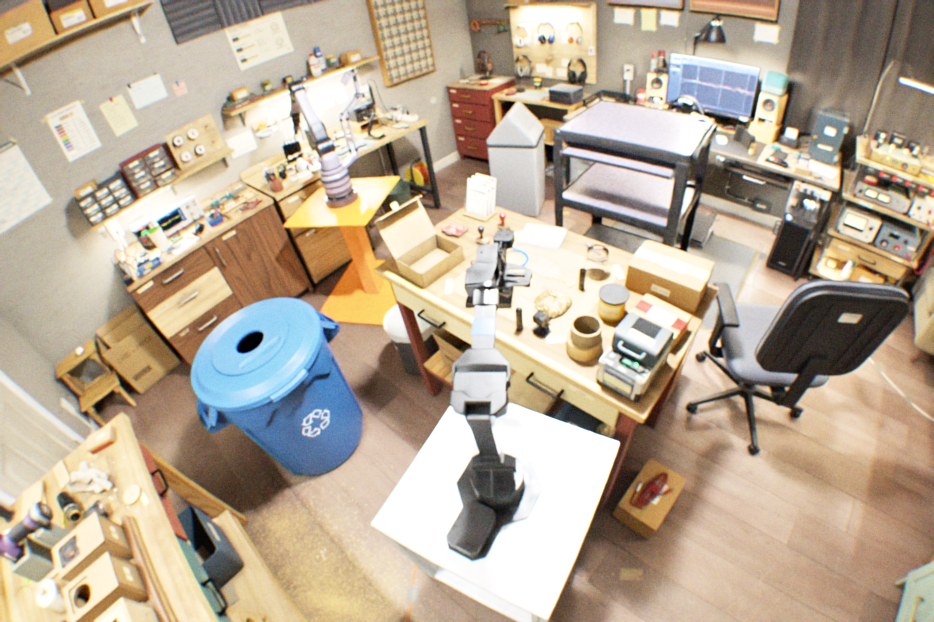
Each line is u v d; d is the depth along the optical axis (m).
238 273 2.392
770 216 2.801
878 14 1.523
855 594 1.098
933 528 1.148
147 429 2.153
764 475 1.558
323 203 2.352
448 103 3.868
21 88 1.455
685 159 1.583
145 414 2.242
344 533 1.645
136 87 1.933
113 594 0.632
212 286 2.288
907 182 1.601
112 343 2.302
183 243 2.124
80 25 1.442
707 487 1.579
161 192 2.311
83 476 0.945
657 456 1.728
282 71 2.582
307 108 2.004
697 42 2.432
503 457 0.856
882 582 1.088
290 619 1.233
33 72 1.470
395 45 3.088
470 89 3.581
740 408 1.821
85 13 1.433
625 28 2.711
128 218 2.205
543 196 3.362
